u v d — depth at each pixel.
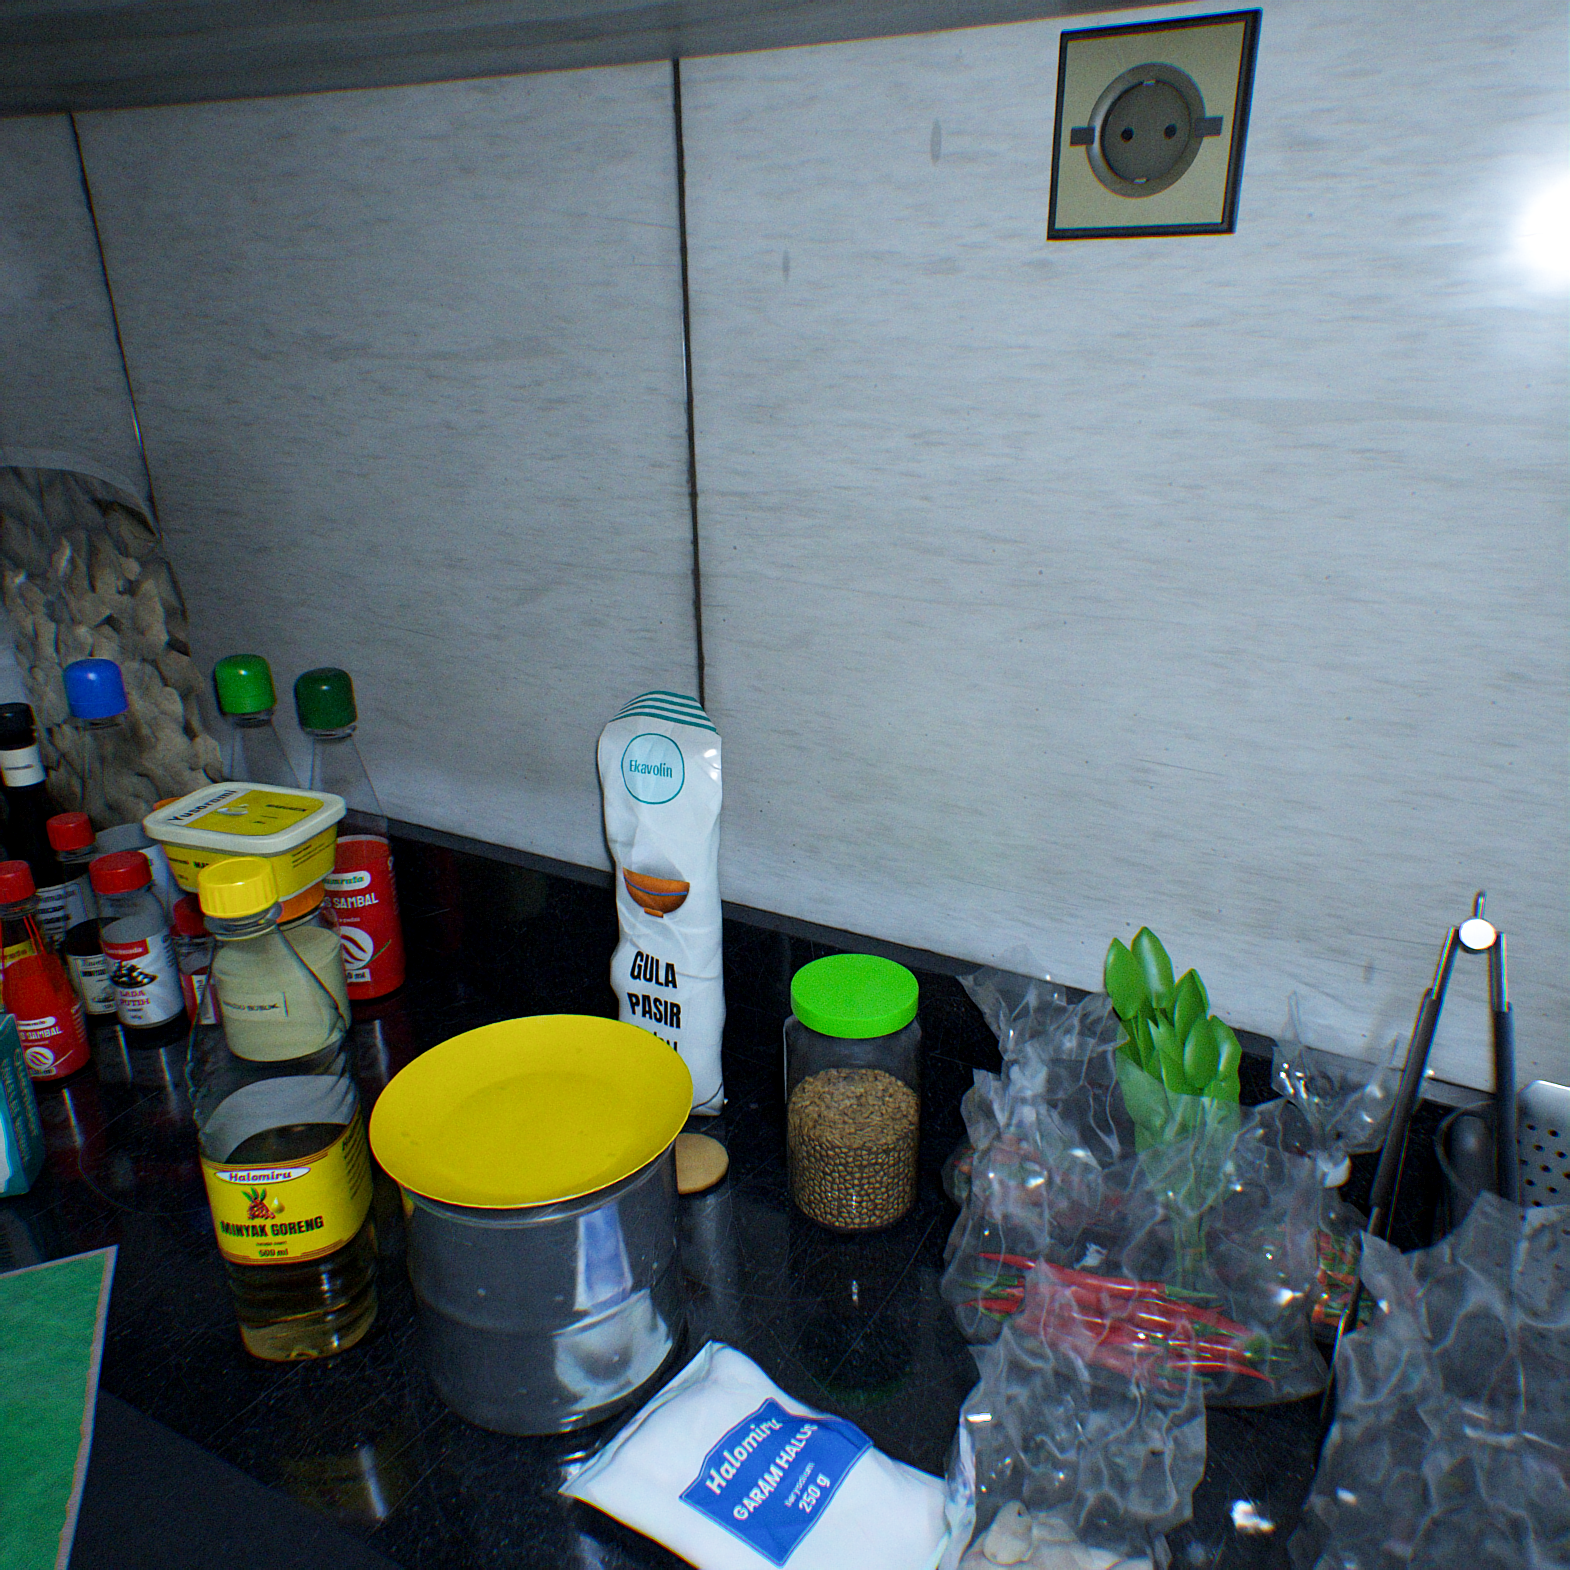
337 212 0.824
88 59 0.677
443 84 0.755
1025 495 0.666
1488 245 0.537
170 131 0.870
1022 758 0.716
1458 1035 0.650
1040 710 0.701
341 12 0.552
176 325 0.929
